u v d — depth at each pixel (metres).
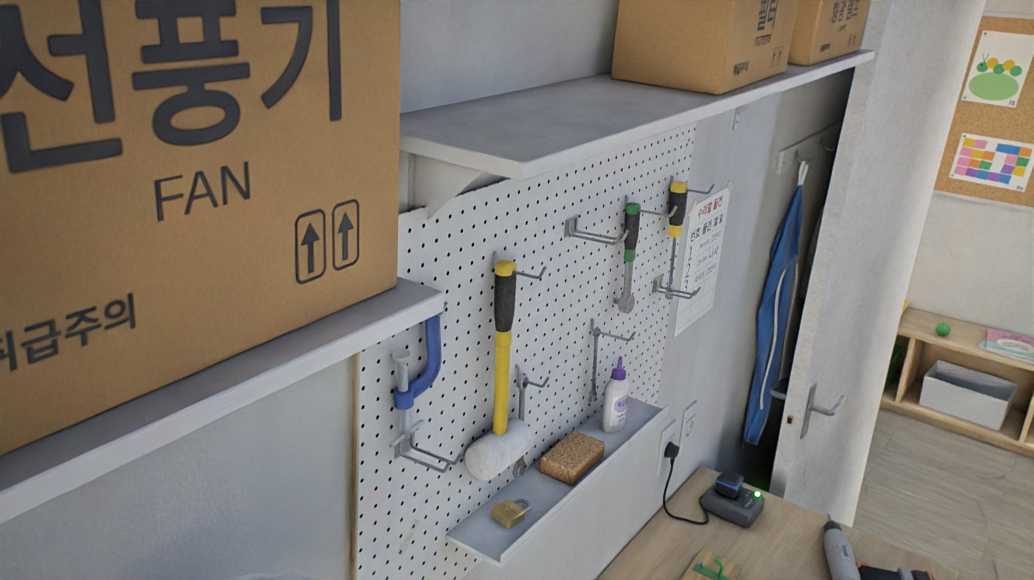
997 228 4.315
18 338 0.481
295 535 1.072
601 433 1.597
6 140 0.450
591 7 1.316
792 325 2.806
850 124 2.042
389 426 1.128
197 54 0.523
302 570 1.101
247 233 0.587
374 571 1.187
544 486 1.438
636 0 1.289
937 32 2.320
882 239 2.501
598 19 1.342
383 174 0.684
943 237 4.450
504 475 1.421
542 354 1.422
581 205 1.400
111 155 0.495
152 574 0.910
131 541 0.877
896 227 2.595
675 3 1.261
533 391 1.429
